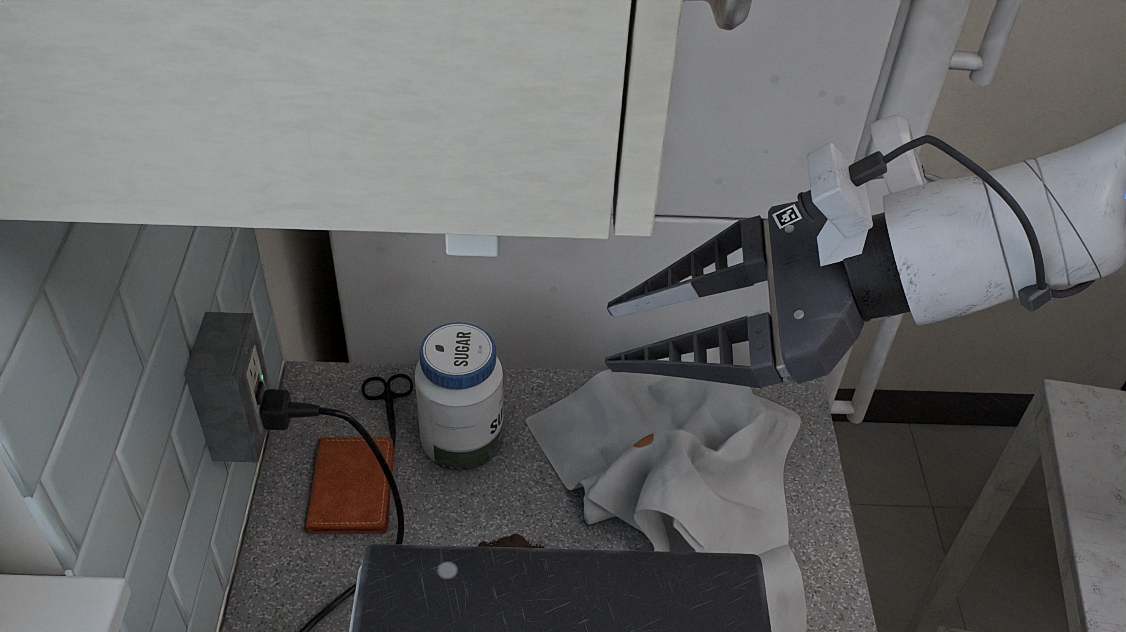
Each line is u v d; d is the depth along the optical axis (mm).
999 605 2048
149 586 795
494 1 416
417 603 661
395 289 1210
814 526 1076
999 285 560
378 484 1075
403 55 434
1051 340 2163
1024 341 2165
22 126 460
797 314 590
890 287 579
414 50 432
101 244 689
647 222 498
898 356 2200
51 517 629
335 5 418
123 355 732
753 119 1040
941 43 979
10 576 664
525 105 450
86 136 464
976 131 1797
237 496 1025
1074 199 537
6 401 571
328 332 1449
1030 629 2016
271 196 487
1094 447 1332
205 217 496
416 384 1048
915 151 614
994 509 1566
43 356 612
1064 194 539
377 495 1066
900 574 2087
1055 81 1726
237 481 1024
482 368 1019
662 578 679
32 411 601
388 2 417
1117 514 1265
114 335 715
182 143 466
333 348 1488
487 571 678
